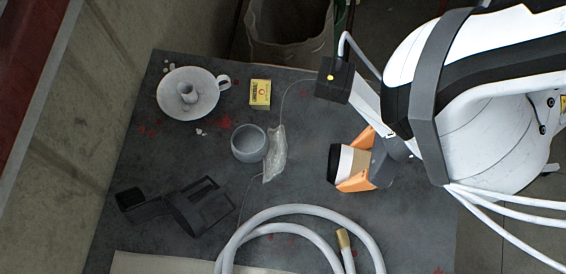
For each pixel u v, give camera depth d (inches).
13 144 14.18
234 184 22.40
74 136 18.80
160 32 25.28
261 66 24.37
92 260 21.14
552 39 7.23
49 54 16.38
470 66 8.71
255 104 23.04
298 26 42.41
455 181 12.71
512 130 10.82
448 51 9.24
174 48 27.54
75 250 20.24
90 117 19.75
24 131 15.73
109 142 21.68
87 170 20.17
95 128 20.28
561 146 57.27
